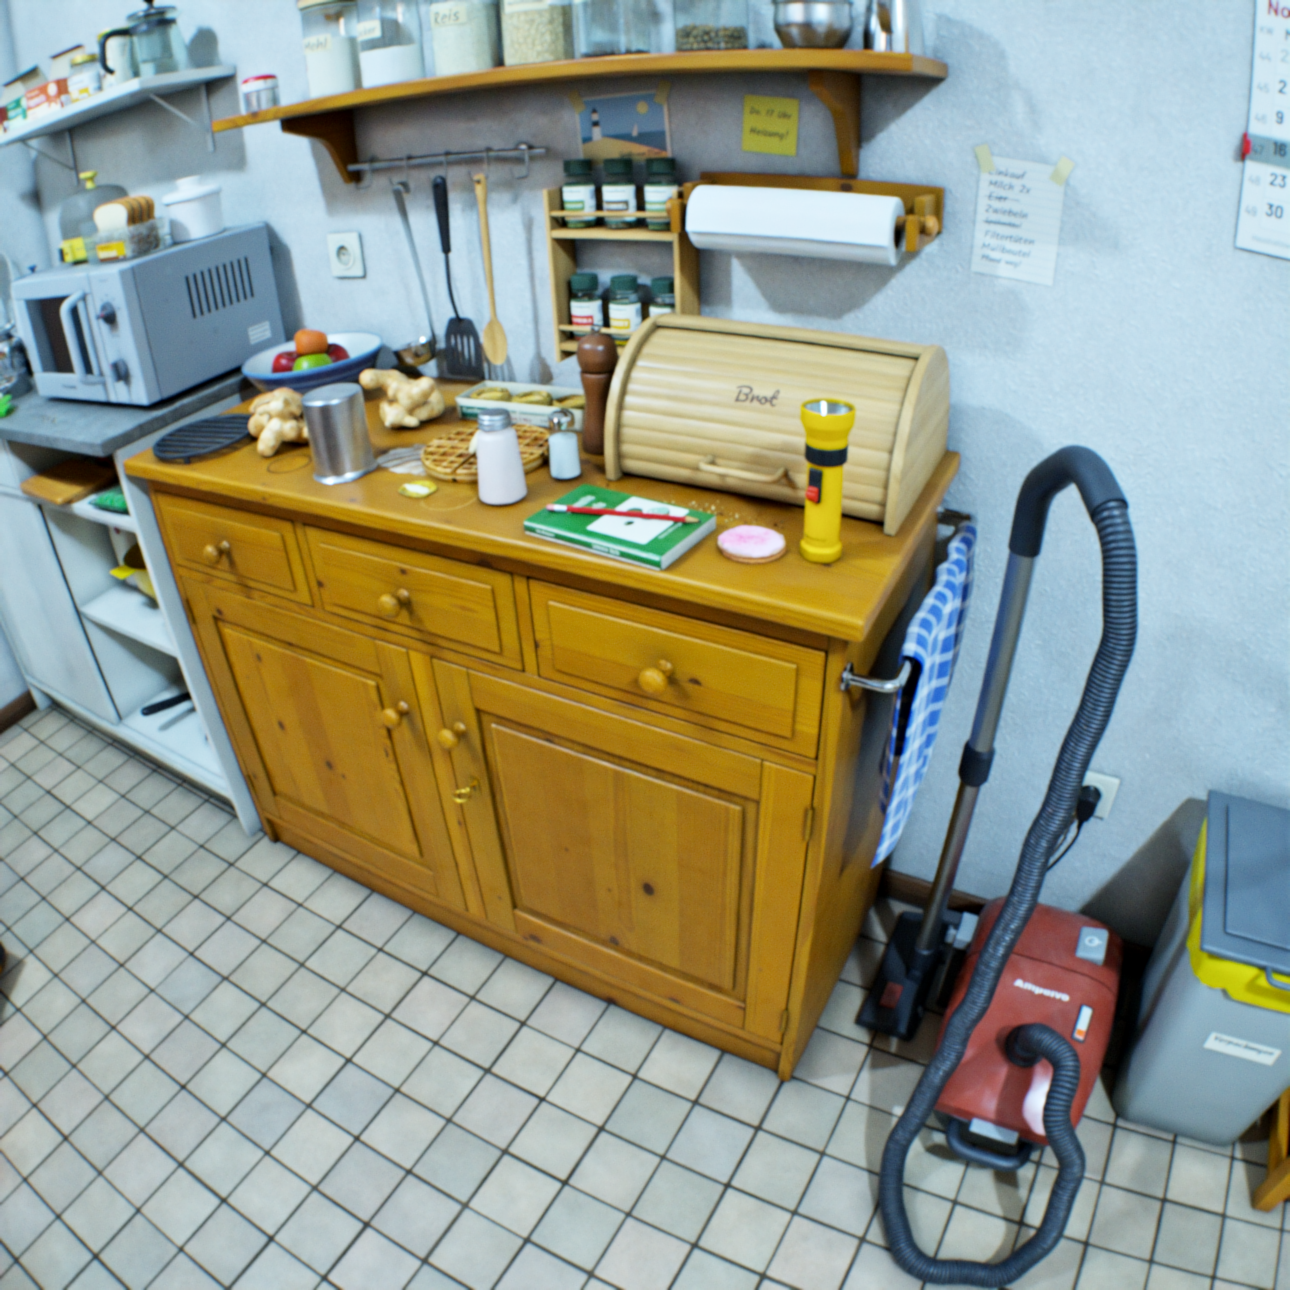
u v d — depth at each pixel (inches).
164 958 61.81
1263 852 41.29
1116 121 33.25
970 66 35.20
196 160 61.16
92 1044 55.03
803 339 40.07
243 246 57.72
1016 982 47.50
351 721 55.44
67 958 61.36
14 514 68.19
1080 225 36.74
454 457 45.93
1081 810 51.29
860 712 40.24
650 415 41.79
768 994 48.71
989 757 45.72
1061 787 35.06
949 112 36.93
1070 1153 37.54
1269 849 41.39
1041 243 38.12
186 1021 57.19
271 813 69.01
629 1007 57.68
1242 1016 38.62
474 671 46.70
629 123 44.86
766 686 37.37
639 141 45.20
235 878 68.71
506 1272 43.37
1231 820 43.49
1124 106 32.68
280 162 57.50
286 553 49.65
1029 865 37.54
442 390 57.93
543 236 51.32
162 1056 54.66
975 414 44.47
